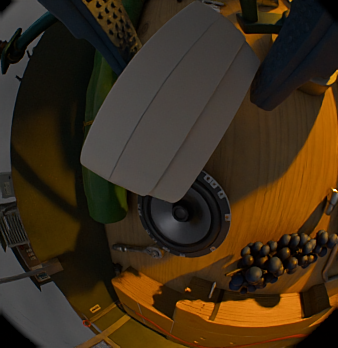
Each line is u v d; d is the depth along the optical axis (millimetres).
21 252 744
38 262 964
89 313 265
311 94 103
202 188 168
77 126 331
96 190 250
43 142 242
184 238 196
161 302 239
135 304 246
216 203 160
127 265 403
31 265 817
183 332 157
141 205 231
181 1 199
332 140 89
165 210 221
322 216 101
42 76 188
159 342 195
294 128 139
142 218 233
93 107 237
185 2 194
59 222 283
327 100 82
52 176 273
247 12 65
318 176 114
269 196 172
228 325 95
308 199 126
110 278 440
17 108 152
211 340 106
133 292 268
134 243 357
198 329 131
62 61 224
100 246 417
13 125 152
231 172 208
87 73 315
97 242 407
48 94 225
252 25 82
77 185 348
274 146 164
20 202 178
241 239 197
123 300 290
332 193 81
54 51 185
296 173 142
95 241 399
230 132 204
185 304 166
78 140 341
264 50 138
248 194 193
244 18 81
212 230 162
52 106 246
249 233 189
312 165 122
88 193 261
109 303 396
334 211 81
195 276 252
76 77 286
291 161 148
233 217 207
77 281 288
